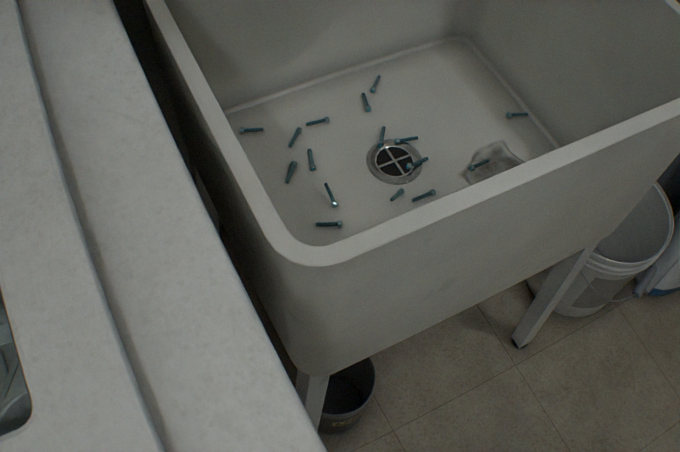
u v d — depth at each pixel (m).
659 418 1.346
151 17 0.743
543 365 1.401
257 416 0.392
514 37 1.037
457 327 1.437
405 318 0.779
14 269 0.403
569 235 0.840
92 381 0.370
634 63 0.827
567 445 1.310
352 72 1.095
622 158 0.681
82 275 0.405
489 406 1.348
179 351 0.410
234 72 0.980
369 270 0.587
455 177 0.995
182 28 0.868
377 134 1.029
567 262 1.088
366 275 0.594
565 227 0.797
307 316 0.642
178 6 0.836
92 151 0.486
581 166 0.635
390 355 1.396
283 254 0.525
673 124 0.674
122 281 0.432
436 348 1.410
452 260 0.680
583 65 0.918
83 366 0.374
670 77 0.779
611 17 0.832
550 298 1.192
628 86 0.853
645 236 1.371
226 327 0.420
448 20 1.116
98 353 0.379
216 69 0.957
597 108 0.926
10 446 0.345
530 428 1.327
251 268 0.814
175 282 0.434
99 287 0.407
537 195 0.641
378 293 0.653
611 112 0.902
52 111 0.505
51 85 0.519
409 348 1.407
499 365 1.397
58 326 0.386
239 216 0.701
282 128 1.024
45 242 0.415
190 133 0.846
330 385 1.352
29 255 0.409
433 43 1.142
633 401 1.365
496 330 1.438
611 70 0.871
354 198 0.965
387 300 0.686
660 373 1.401
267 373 0.406
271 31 0.952
